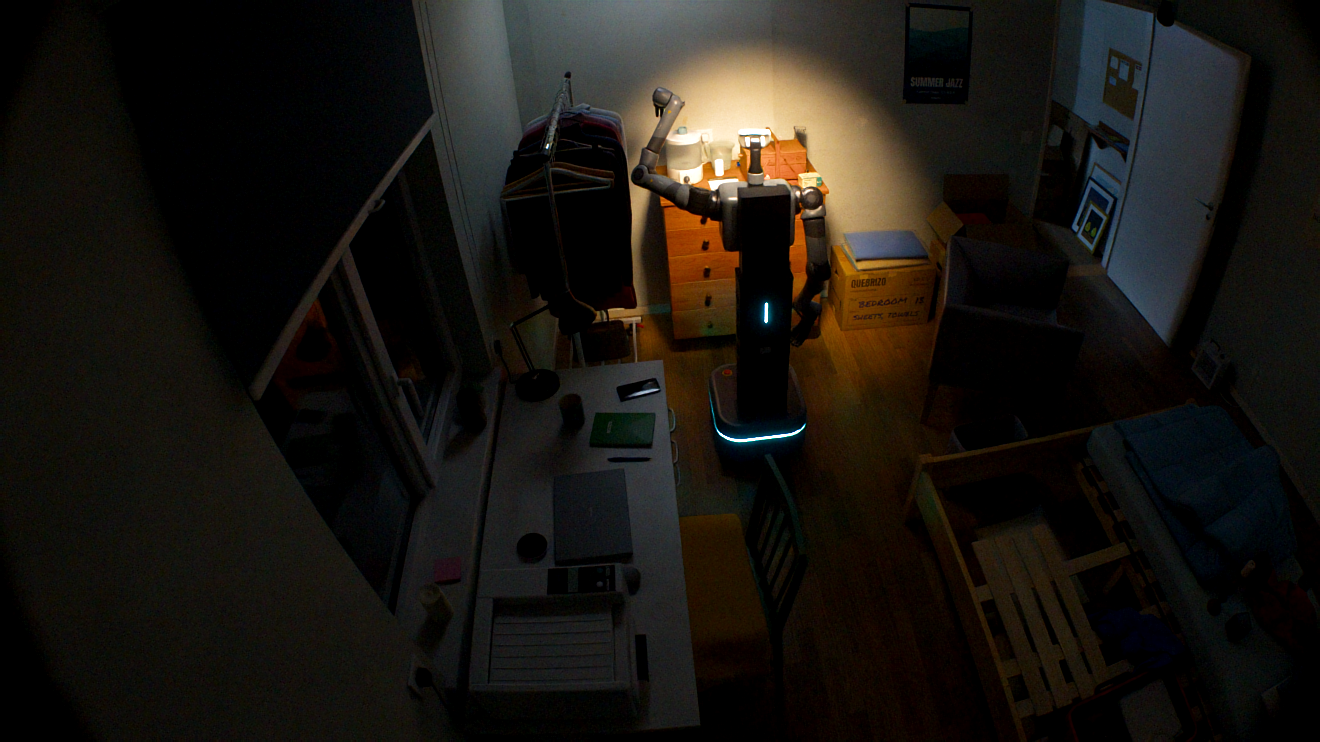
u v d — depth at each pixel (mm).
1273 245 2485
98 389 493
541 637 1450
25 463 359
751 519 2097
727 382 3129
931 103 3320
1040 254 3003
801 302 2850
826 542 2654
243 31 762
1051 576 2055
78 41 412
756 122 3360
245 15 762
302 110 985
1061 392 2688
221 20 697
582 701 1335
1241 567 1479
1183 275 3168
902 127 3408
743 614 1907
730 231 2509
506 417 2321
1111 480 2257
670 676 1516
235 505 744
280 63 892
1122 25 3496
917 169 3573
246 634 693
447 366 2202
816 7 2978
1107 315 3721
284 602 815
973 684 2027
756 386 2822
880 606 2374
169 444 617
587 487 2015
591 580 1544
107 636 421
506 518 1957
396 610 1514
